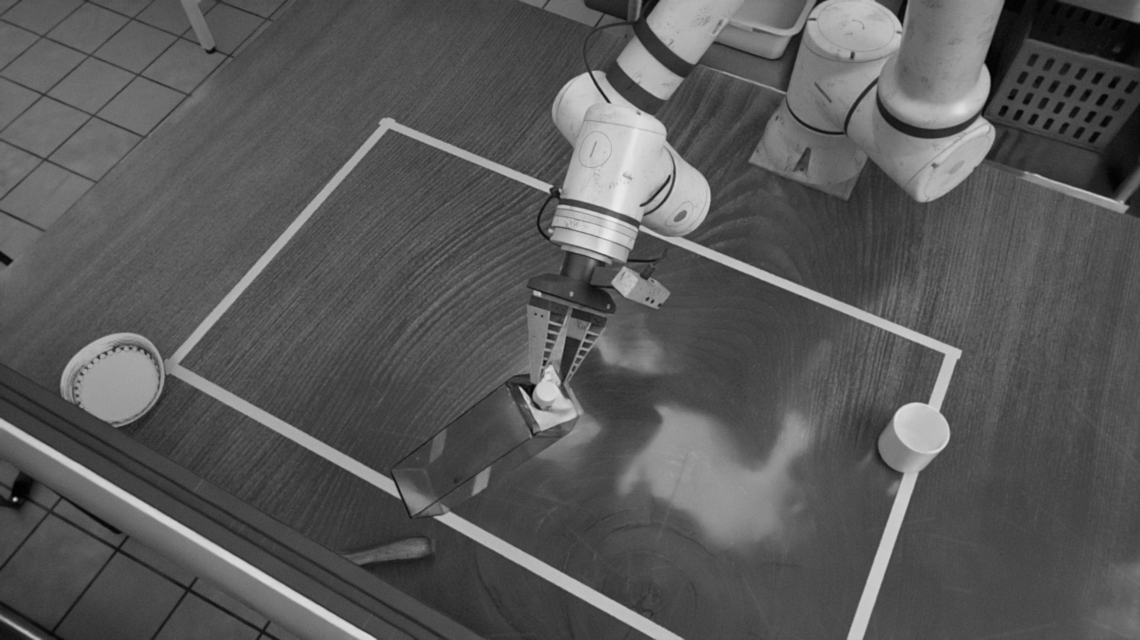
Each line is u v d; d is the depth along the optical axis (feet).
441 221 5.171
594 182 3.195
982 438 4.434
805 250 5.068
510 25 6.113
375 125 5.589
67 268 4.974
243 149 5.471
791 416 4.494
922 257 5.045
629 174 3.201
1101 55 8.127
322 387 4.571
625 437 4.426
